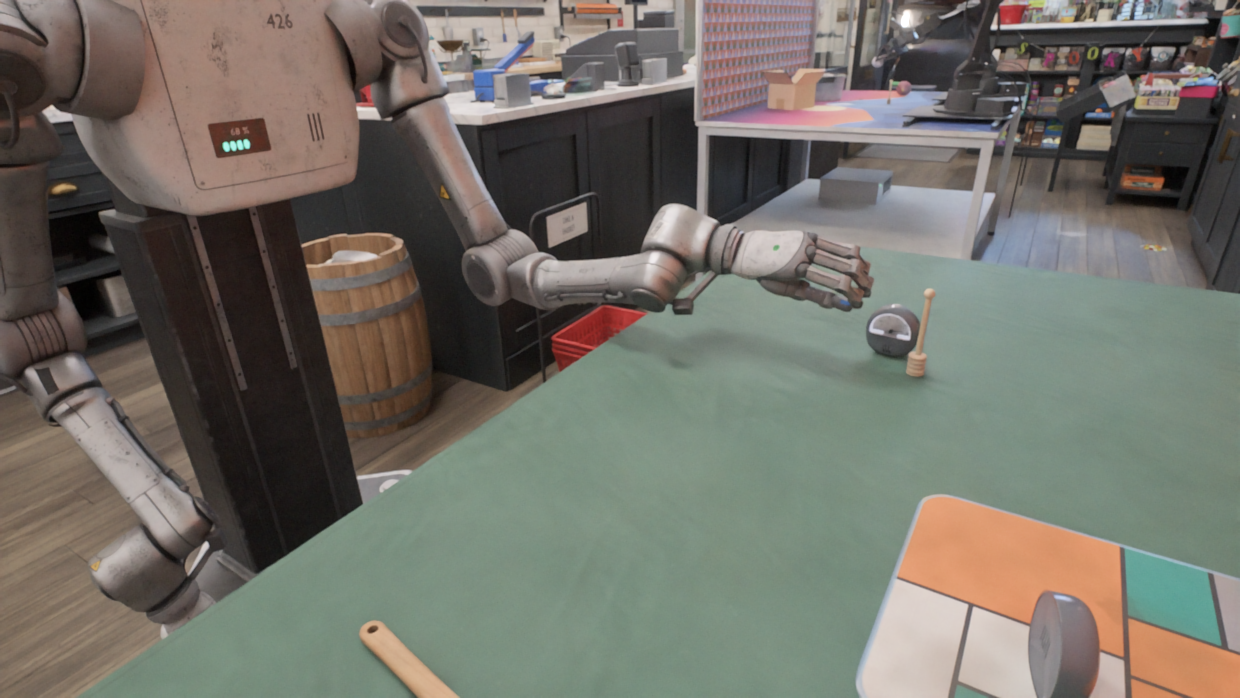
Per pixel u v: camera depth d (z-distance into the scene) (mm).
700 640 480
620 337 959
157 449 2080
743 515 601
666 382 833
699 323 996
